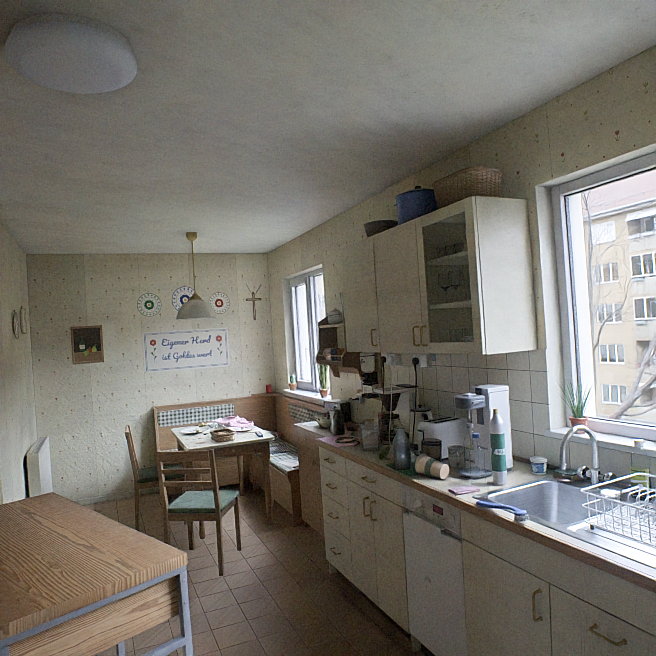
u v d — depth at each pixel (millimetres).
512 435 2554
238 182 3179
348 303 3418
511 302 2323
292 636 2671
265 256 6007
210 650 2582
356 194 3647
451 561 2115
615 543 1524
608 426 2166
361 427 3797
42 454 4325
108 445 5254
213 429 4820
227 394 5774
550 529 1662
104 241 4680
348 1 1469
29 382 4732
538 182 2322
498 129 2529
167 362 5517
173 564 1435
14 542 1601
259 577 3373
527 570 1723
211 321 5729
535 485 2137
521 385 2482
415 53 1783
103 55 1513
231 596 3138
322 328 4329
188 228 4391
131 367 5372
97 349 5235
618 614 1404
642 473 1778
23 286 4712
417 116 2338
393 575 2563
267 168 2948
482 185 2366
